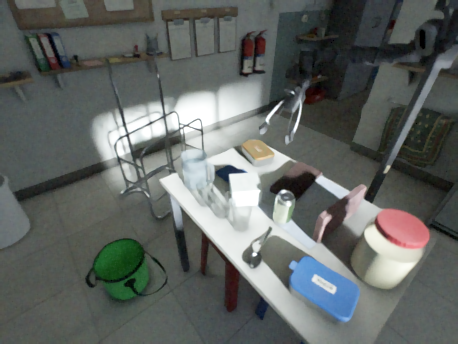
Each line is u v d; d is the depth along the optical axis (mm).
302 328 606
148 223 1799
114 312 1301
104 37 1827
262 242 797
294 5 2881
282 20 2871
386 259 617
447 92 1851
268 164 1177
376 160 2470
